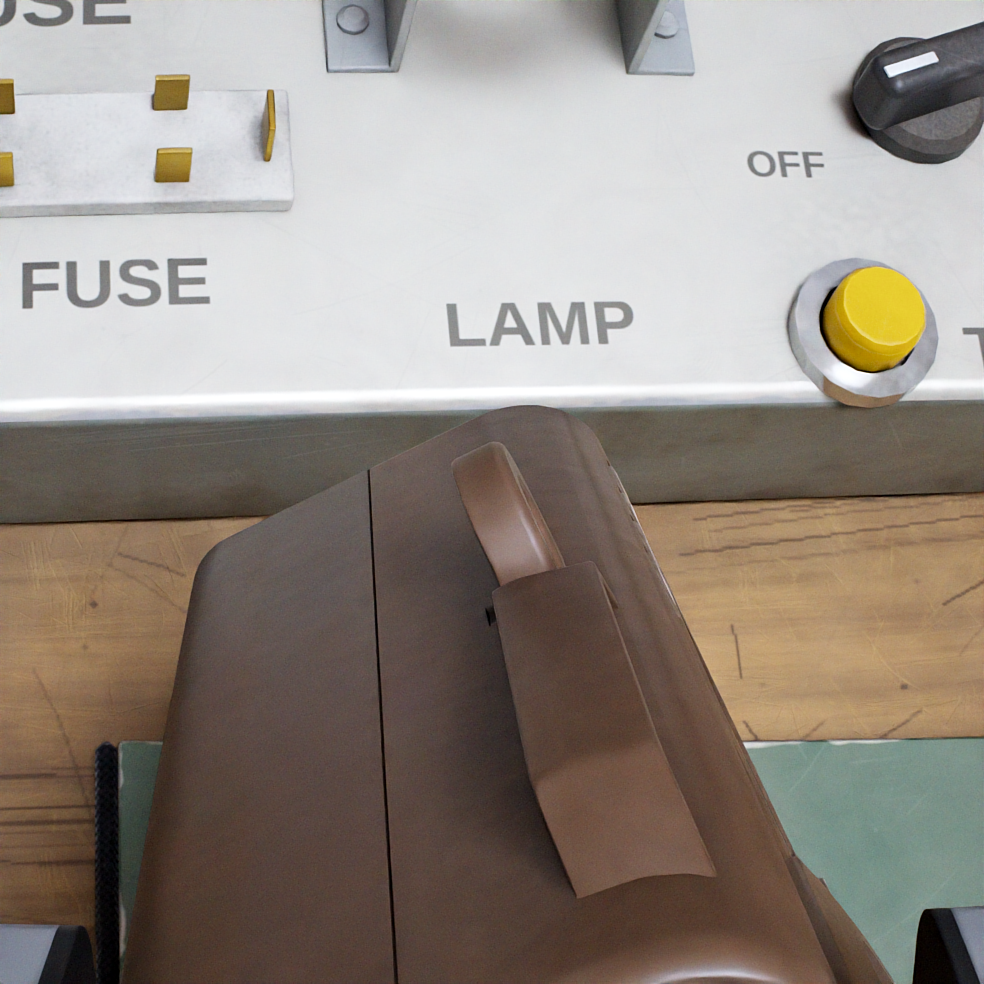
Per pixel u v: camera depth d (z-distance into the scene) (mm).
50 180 351
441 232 366
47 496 376
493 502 181
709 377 365
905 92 370
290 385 351
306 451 368
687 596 411
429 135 372
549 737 147
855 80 390
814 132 386
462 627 191
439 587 204
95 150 354
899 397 368
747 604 412
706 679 200
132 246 355
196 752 193
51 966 148
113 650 387
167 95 354
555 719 149
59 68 364
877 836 381
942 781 387
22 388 343
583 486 222
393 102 373
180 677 218
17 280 349
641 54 377
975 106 387
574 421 250
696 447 384
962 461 406
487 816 154
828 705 408
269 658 208
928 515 426
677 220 375
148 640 389
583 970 129
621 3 384
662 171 378
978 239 385
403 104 373
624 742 143
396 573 213
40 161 352
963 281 381
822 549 419
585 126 378
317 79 372
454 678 181
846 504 423
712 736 163
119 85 365
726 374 366
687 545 414
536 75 380
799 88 389
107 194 352
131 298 352
